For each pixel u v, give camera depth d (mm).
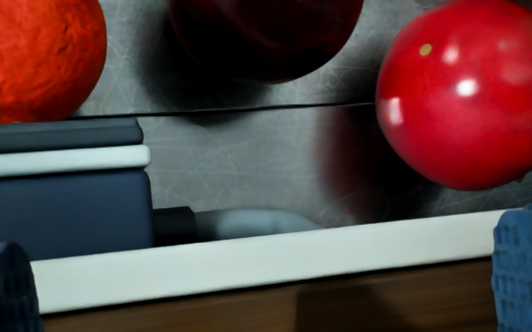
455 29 364
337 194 418
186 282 228
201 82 404
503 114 352
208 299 229
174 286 227
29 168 286
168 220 333
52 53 296
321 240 242
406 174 431
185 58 403
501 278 126
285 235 239
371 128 429
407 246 250
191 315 226
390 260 248
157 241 330
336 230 244
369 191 423
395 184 428
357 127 426
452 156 365
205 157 399
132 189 296
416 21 386
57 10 296
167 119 396
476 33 359
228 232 342
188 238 334
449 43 362
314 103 421
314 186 414
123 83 392
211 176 399
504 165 367
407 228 251
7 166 283
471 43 357
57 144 292
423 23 379
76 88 313
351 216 418
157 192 390
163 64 399
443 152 366
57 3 296
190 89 402
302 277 239
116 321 220
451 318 250
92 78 320
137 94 393
